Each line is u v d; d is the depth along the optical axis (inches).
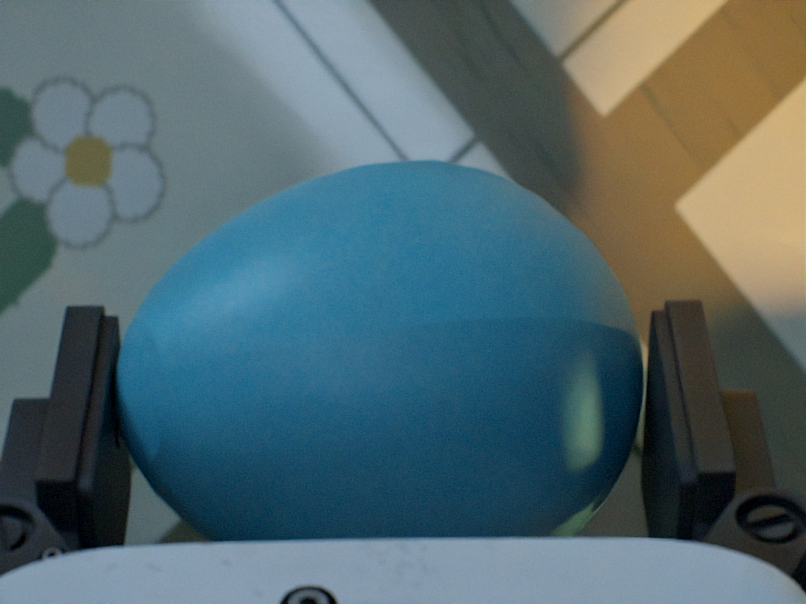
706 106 14.59
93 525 11.70
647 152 14.56
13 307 14.13
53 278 14.15
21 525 11.48
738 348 14.63
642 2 14.47
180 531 14.31
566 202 14.52
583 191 14.53
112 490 12.46
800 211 14.58
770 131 14.55
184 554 10.31
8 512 11.51
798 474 14.67
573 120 14.52
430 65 14.43
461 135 14.37
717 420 11.99
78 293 14.16
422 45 14.43
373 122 14.40
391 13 14.41
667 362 12.47
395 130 14.34
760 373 14.64
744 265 14.54
